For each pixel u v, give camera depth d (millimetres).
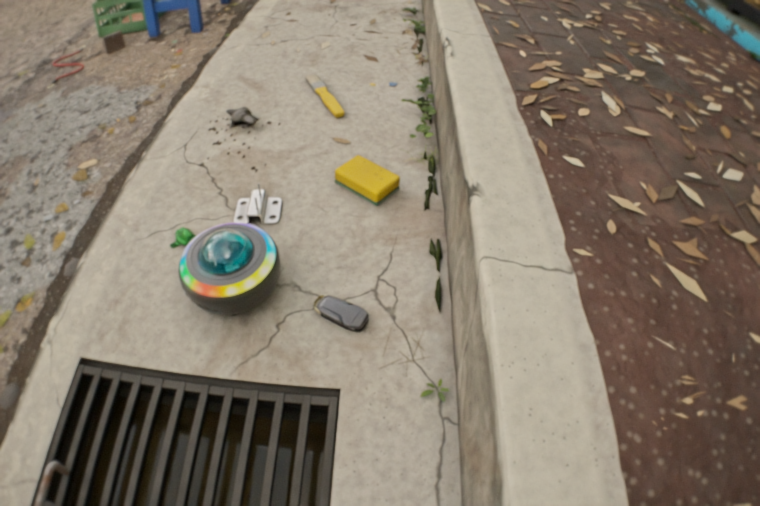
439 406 562
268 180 849
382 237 759
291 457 593
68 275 917
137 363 577
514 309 432
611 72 830
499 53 844
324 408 566
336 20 1436
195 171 864
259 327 632
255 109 1026
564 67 821
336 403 561
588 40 948
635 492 305
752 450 318
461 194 627
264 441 606
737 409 348
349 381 582
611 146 637
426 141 952
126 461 561
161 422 610
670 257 483
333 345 618
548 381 380
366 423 543
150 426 519
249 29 1382
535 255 481
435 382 585
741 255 492
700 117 744
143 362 579
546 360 395
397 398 568
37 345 786
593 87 770
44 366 555
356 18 1454
